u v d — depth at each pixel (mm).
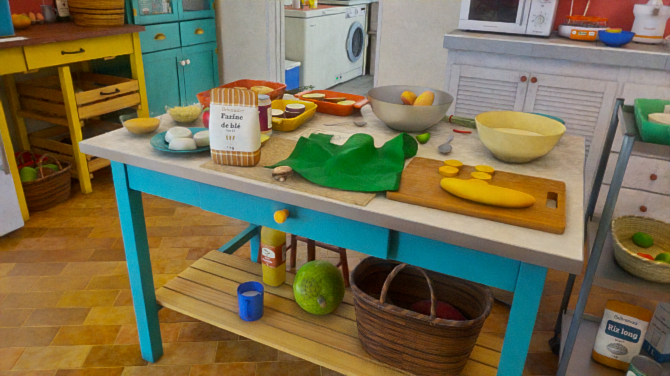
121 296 1977
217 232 2472
